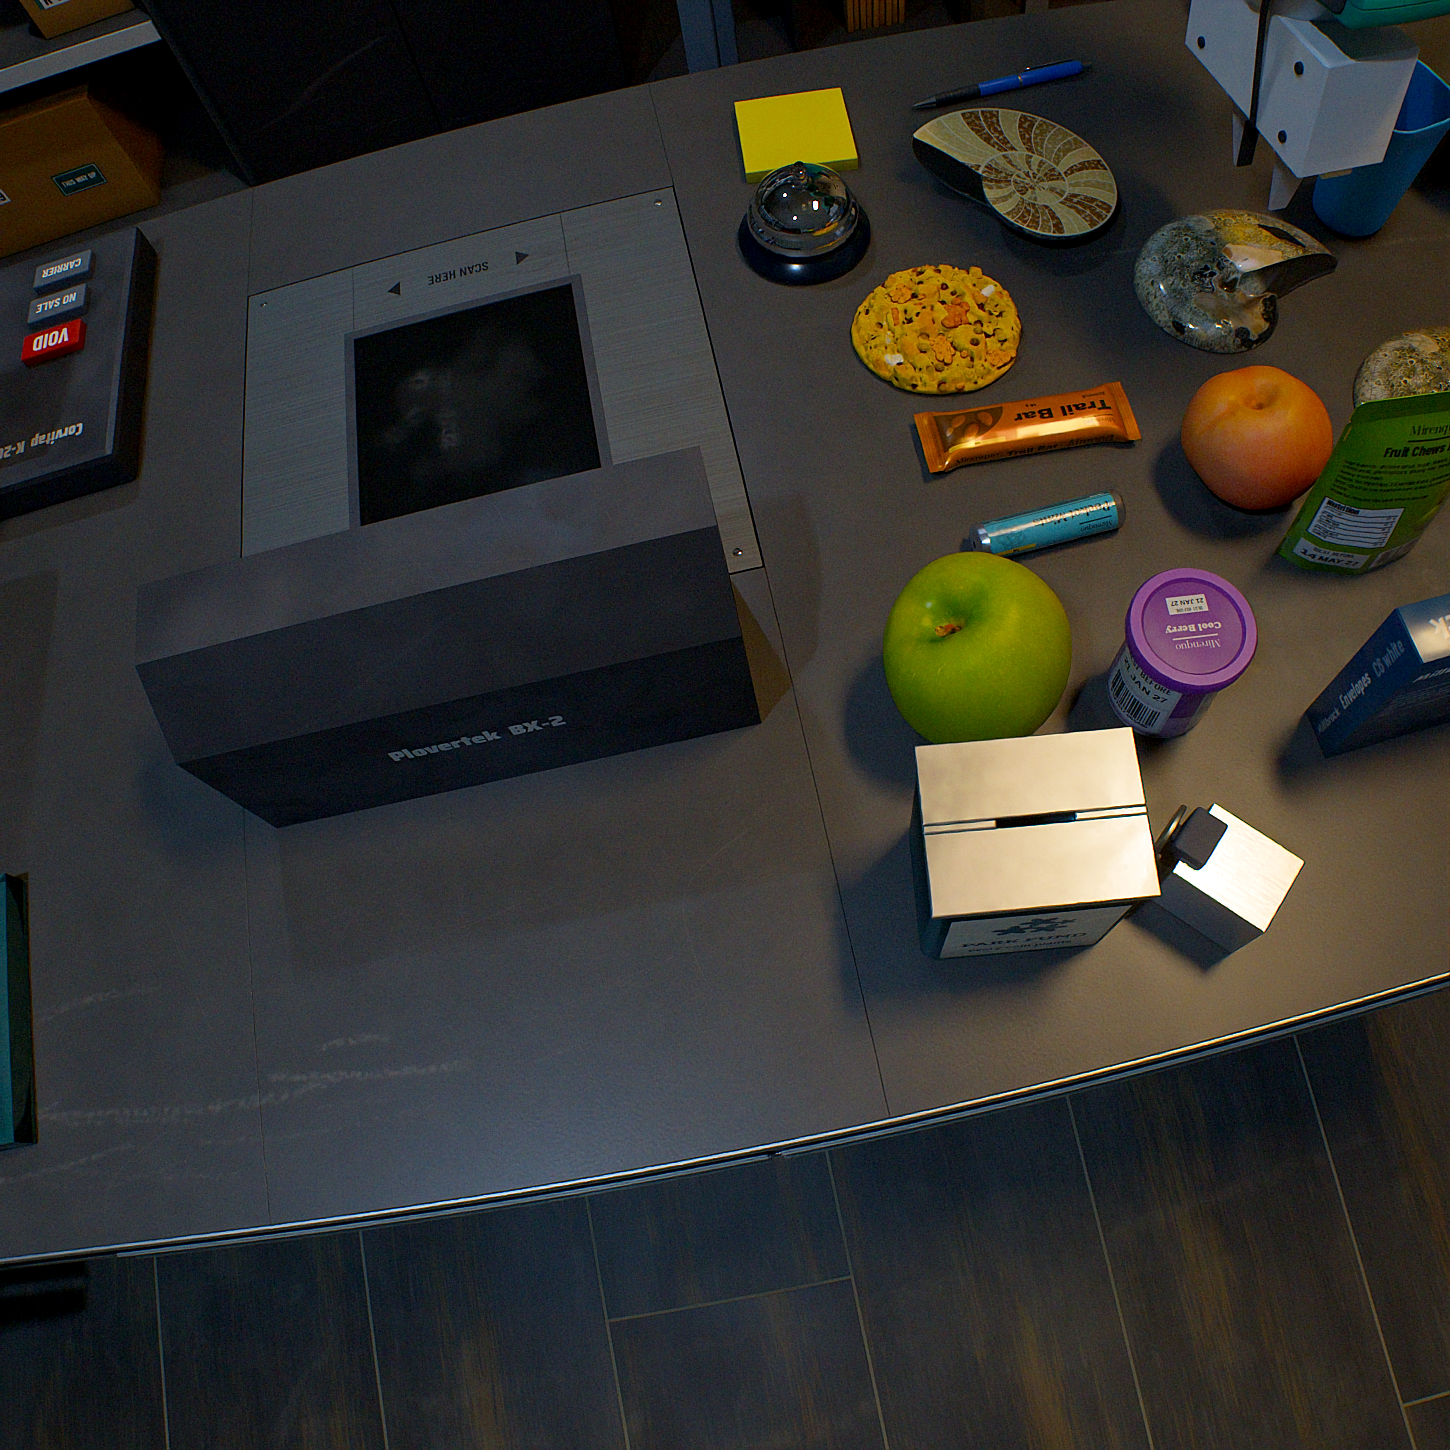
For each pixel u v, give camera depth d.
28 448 0.698
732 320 0.708
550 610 0.498
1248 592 0.602
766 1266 1.330
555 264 0.743
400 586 0.494
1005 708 0.515
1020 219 0.681
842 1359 1.279
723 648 0.516
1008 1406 1.236
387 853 0.600
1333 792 0.555
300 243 0.783
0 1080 0.559
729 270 0.724
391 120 1.875
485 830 0.599
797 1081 0.534
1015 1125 1.360
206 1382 1.334
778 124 0.759
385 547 0.503
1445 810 0.544
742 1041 0.544
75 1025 0.582
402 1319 1.345
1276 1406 1.197
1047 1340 1.260
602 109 0.799
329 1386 1.320
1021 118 0.720
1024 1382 1.244
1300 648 0.586
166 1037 0.574
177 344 0.760
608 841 0.590
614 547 0.489
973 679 0.507
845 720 0.600
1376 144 0.512
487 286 0.743
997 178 0.695
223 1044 0.570
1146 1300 1.263
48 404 0.710
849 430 0.667
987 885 0.450
